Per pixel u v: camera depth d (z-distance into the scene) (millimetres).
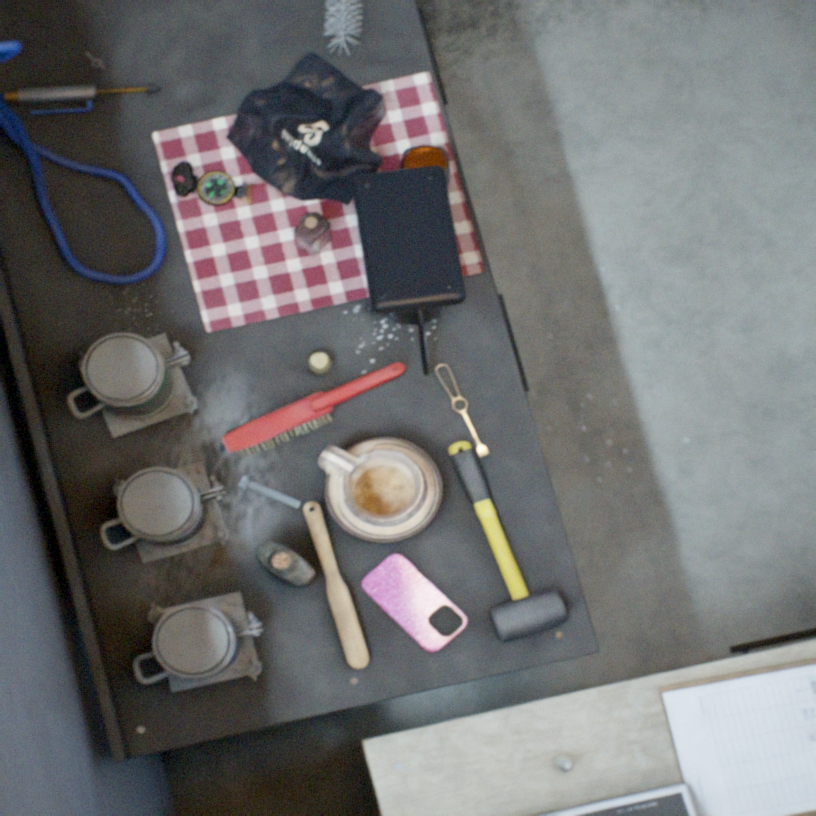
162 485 3090
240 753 4036
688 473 4097
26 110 3369
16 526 3083
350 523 3201
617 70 4193
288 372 3317
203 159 3354
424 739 3188
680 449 4102
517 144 4177
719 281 4142
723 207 4159
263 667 3261
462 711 4044
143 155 3359
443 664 3261
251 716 3253
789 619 4062
